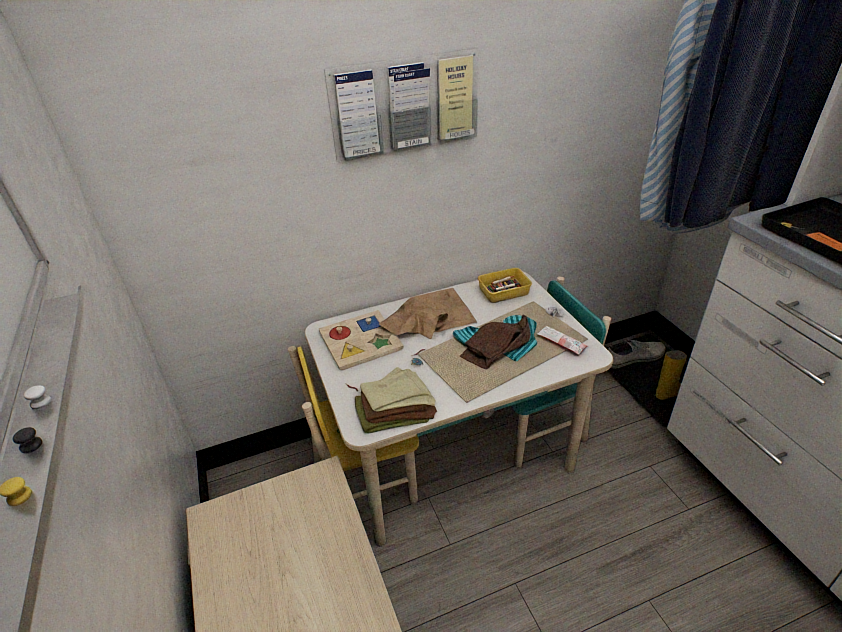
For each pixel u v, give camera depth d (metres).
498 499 1.842
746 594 1.580
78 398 0.947
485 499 1.844
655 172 1.531
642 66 1.749
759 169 1.587
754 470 1.608
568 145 1.807
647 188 1.565
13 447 0.622
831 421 1.349
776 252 1.353
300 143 1.485
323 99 1.445
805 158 1.412
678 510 1.789
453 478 1.914
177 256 1.530
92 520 0.871
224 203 1.498
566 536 1.731
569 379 1.545
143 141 1.347
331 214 1.630
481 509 1.815
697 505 1.801
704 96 1.308
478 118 1.637
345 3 1.345
